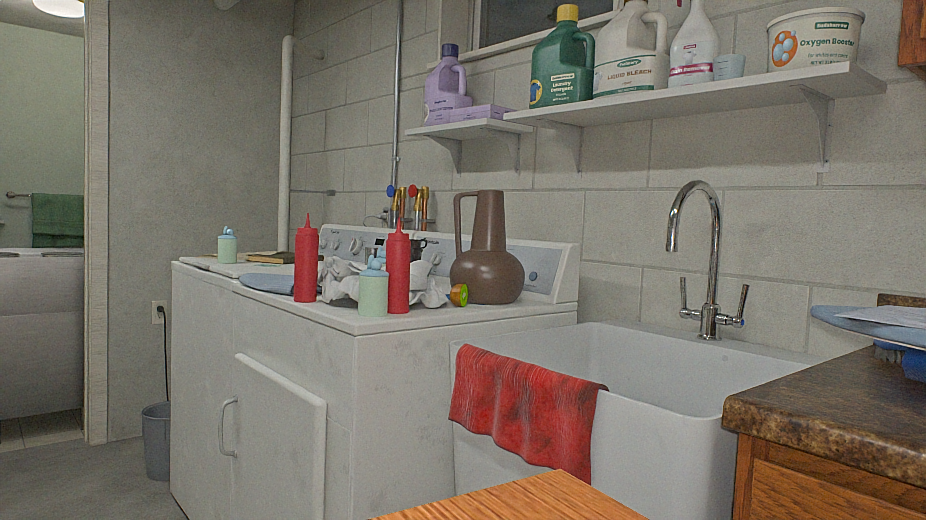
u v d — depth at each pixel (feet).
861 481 2.125
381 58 8.216
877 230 3.765
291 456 4.202
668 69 4.500
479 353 3.611
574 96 4.983
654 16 4.507
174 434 7.135
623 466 2.874
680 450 2.635
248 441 4.845
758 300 4.333
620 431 2.874
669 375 4.440
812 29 3.500
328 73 9.416
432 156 7.339
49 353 8.938
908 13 2.817
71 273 9.042
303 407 4.043
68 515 6.864
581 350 4.859
